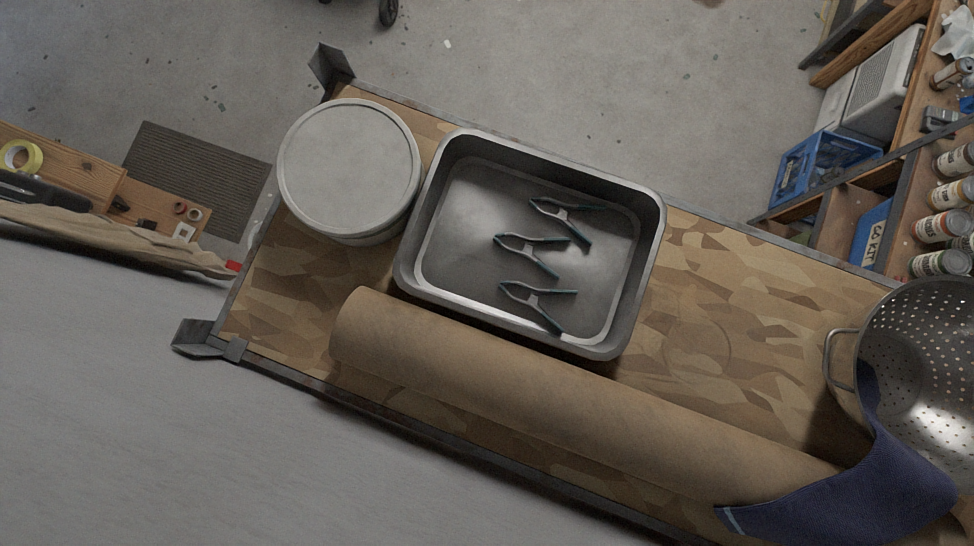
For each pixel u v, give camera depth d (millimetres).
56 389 360
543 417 532
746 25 2512
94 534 227
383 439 568
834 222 1726
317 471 401
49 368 392
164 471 306
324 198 586
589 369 632
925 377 610
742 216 2367
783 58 2485
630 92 2460
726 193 2384
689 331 639
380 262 653
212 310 1002
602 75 2474
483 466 627
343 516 341
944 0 1629
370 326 543
